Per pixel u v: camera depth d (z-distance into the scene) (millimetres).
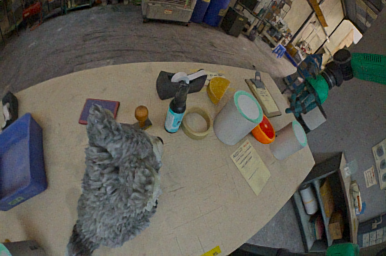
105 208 117
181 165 330
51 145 199
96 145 114
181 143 356
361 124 897
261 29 4950
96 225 127
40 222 106
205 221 286
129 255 188
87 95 299
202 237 265
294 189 442
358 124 939
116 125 120
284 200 399
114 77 362
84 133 258
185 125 358
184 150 351
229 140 390
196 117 413
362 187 841
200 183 327
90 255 136
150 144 141
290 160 505
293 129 396
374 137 716
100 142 112
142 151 127
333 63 250
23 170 119
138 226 191
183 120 362
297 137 387
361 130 902
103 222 125
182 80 393
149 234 229
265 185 397
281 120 607
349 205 746
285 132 422
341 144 1196
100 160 107
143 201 103
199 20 2887
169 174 308
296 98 386
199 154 362
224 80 509
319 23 5231
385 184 479
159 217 255
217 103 452
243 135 367
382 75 103
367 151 817
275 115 580
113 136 115
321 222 1201
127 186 101
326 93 276
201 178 334
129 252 192
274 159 466
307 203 1360
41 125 195
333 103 1254
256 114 339
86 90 303
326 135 1409
